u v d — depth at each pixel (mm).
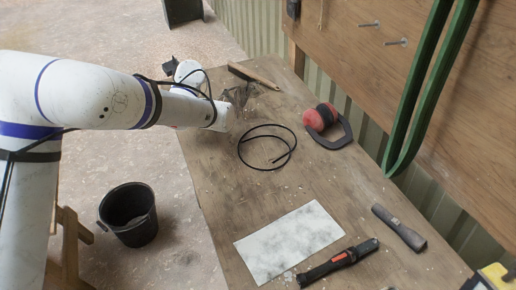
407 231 960
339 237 995
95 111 588
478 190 831
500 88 710
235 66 1579
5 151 602
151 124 752
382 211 1019
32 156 624
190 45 3681
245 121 1389
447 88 836
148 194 1981
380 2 973
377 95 1100
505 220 784
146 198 2014
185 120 920
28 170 625
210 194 1121
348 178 1159
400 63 964
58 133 644
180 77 1192
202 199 1107
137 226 1795
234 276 918
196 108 962
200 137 1324
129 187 1973
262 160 1228
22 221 630
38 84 586
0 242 618
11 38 3915
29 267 652
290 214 1055
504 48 680
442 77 759
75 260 1682
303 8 1402
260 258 951
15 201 620
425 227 1016
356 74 1177
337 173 1176
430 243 978
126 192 1983
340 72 1269
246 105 1467
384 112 1090
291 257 950
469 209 873
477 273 695
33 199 638
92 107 583
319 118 1268
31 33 4000
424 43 761
